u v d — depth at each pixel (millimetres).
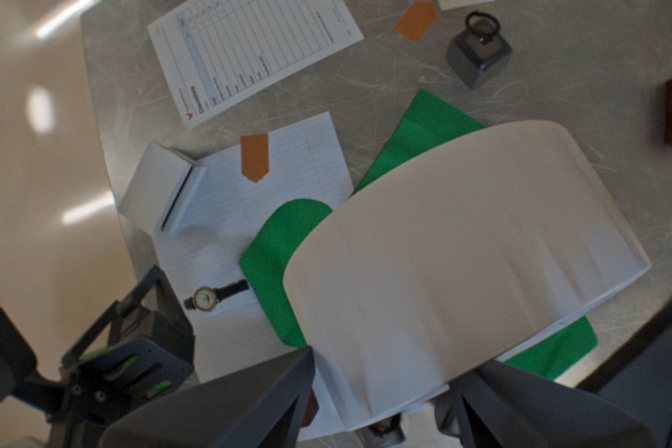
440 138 479
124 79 516
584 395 86
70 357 320
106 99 519
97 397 264
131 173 517
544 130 123
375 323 113
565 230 106
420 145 481
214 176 506
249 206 503
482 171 112
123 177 518
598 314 468
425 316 106
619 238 112
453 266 106
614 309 466
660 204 458
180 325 322
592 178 123
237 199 504
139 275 519
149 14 512
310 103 494
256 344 506
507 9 470
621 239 112
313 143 494
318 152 494
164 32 509
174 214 493
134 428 72
